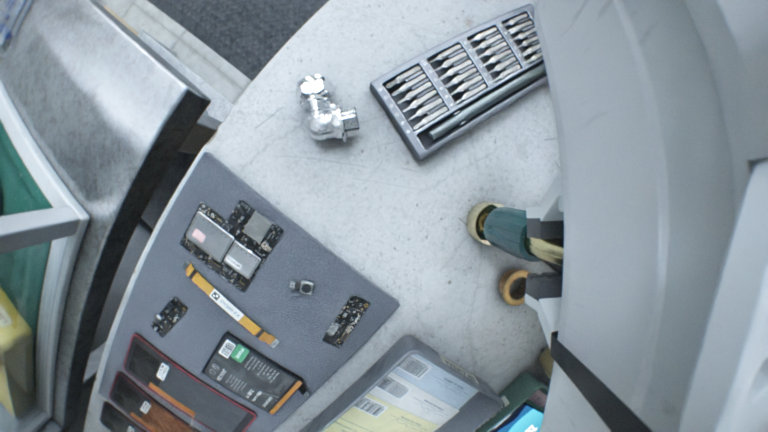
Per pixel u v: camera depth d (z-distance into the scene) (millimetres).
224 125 166
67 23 128
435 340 205
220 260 172
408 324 201
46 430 180
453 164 181
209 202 167
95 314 206
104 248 174
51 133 147
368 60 165
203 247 170
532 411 217
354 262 189
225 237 170
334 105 157
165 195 769
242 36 873
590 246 56
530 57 165
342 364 195
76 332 182
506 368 218
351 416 209
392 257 190
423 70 156
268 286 180
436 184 183
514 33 161
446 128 164
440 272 195
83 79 143
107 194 163
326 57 163
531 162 185
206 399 193
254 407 199
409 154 178
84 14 129
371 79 168
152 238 175
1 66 118
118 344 181
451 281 197
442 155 180
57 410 201
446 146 179
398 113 159
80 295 175
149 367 184
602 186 50
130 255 670
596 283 53
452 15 162
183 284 175
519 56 156
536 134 181
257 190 176
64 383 192
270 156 172
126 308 176
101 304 210
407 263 192
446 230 189
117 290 544
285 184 176
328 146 174
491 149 181
